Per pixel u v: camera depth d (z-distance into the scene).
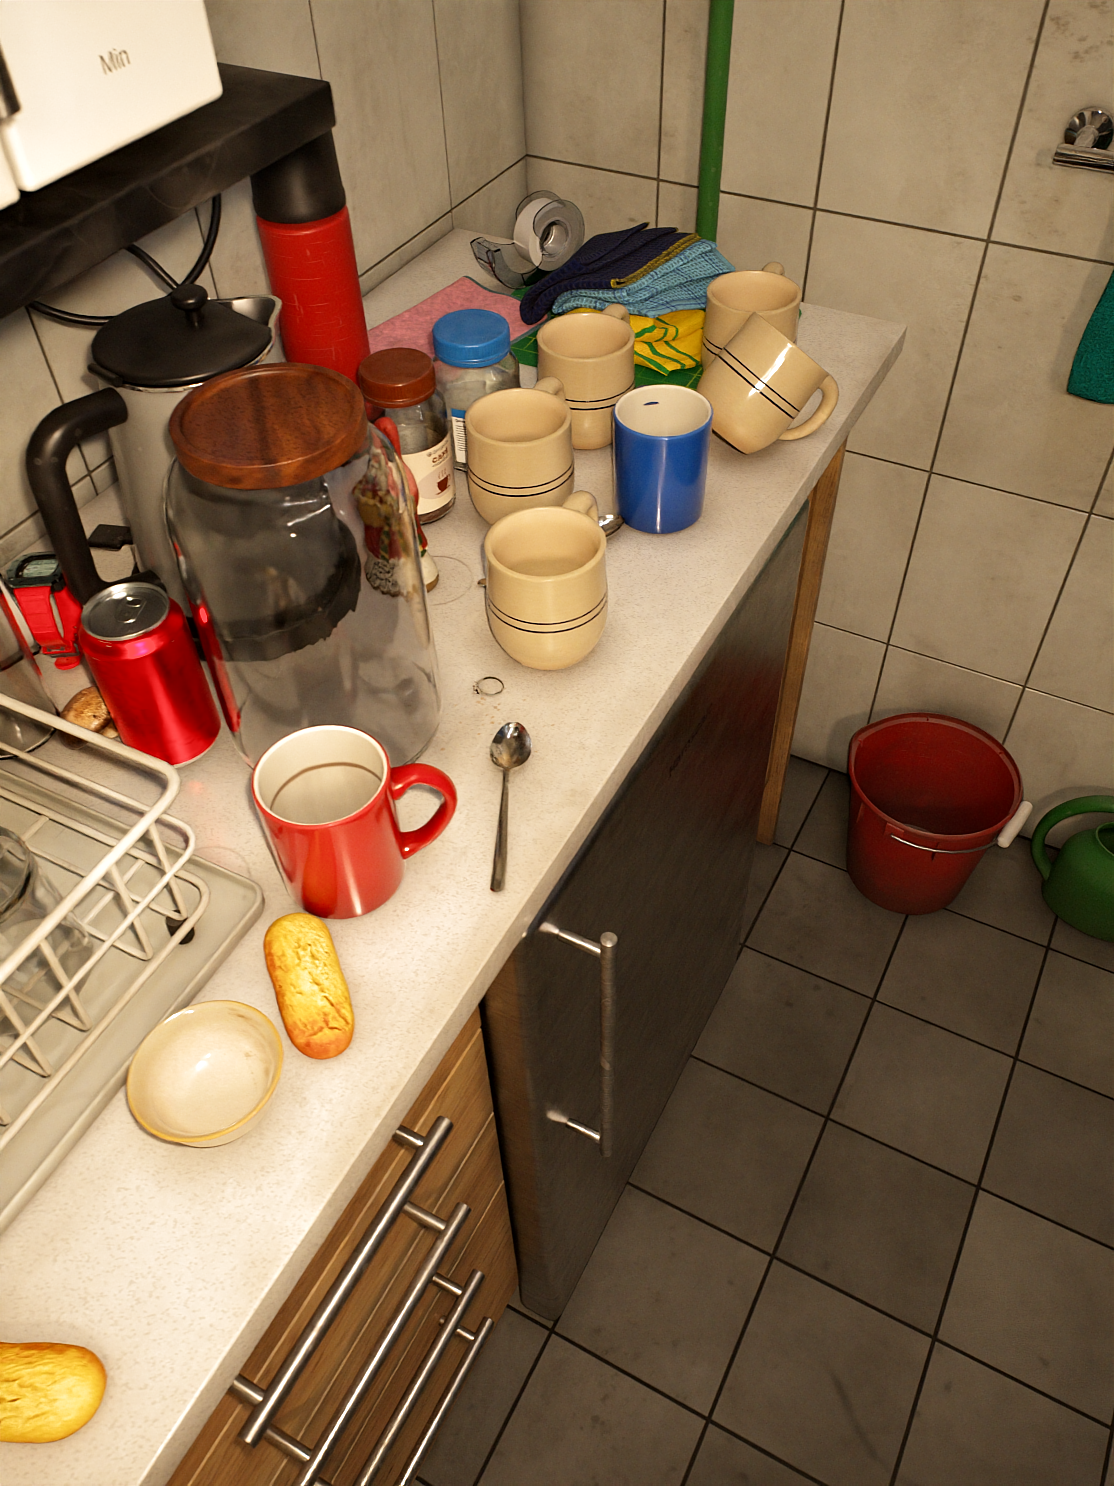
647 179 1.418
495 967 0.709
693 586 0.920
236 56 0.999
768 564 1.008
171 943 0.669
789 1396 1.314
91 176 0.465
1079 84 1.141
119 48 0.430
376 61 1.160
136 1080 0.600
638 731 0.815
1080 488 1.416
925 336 1.382
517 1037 0.847
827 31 1.215
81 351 0.957
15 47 0.394
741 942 1.725
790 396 0.981
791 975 1.685
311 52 1.077
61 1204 0.596
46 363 0.932
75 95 0.420
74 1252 0.579
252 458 0.622
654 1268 1.412
